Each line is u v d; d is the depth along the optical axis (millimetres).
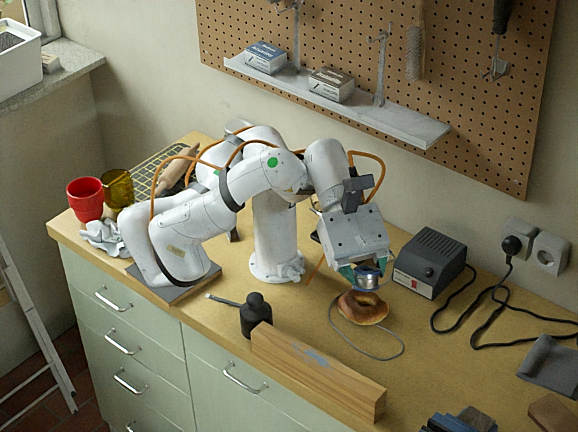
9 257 2590
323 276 2048
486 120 1814
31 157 2692
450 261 1958
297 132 2250
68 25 2689
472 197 1977
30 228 2802
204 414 2214
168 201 1888
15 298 2869
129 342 2289
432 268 1950
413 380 1807
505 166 1841
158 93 2557
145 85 2579
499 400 1761
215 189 1721
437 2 1746
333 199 1631
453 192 2007
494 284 2015
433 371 1824
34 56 2457
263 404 1989
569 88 1676
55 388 2760
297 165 1653
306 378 1784
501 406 1749
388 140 2023
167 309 2015
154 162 2397
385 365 1839
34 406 2864
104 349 2420
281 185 1648
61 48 2672
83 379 2951
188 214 1725
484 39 1718
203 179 1905
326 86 1953
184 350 2113
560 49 1647
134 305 2162
